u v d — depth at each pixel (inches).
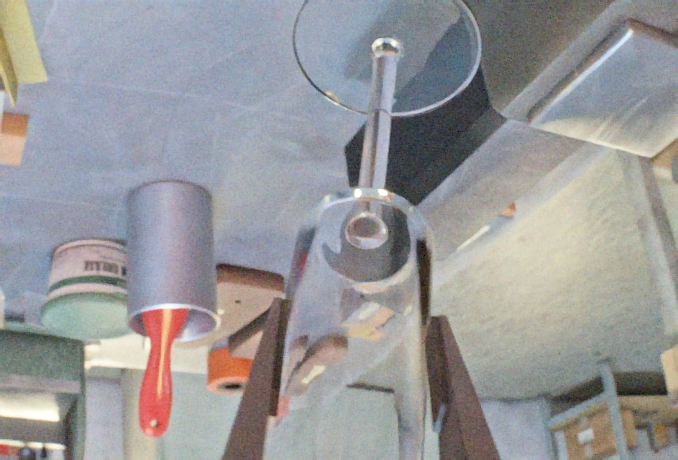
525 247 118.05
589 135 17.44
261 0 23.54
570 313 142.82
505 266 122.84
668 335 75.44
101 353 45.51
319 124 29.10
